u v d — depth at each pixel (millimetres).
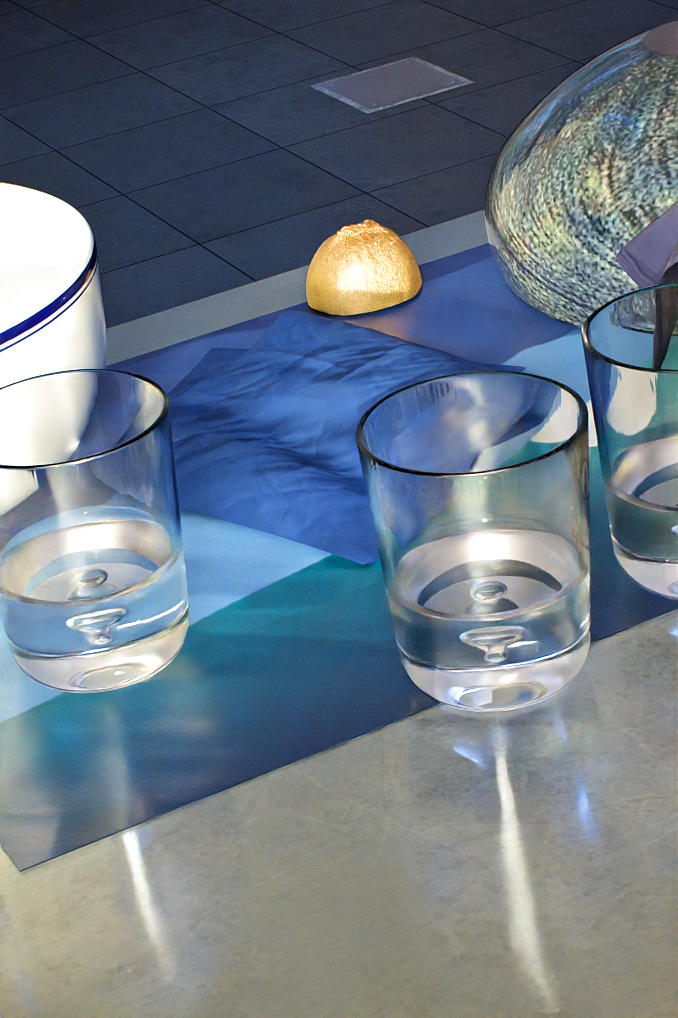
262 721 885
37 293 1104
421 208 3819
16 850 832
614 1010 723
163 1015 746
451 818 819
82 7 5076
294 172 4034
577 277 1132
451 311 1193
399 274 1204
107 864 820
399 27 4683
